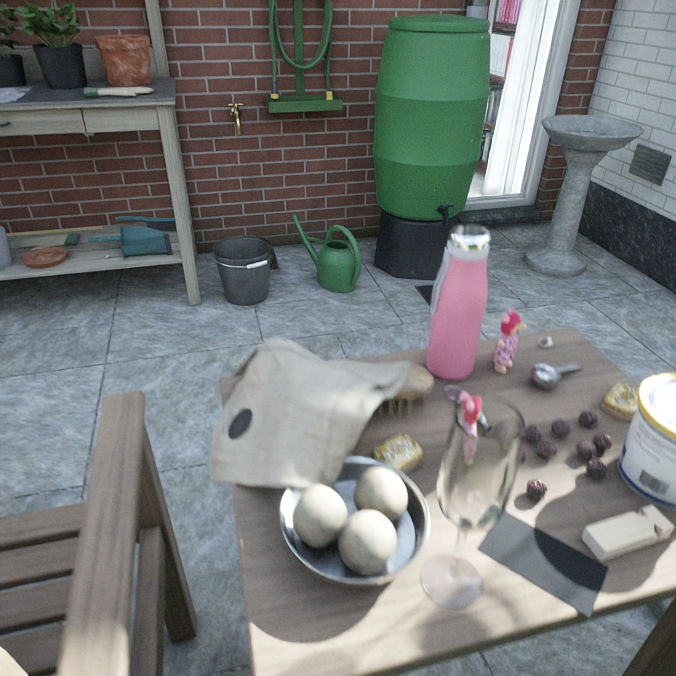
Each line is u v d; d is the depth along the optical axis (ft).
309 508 1.671
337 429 1.874
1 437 5.486
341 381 1.982
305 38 7.765
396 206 7.920
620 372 2.620
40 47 6.216
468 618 1.599
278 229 9.301
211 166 8.430
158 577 2.834
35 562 2.816
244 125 8.215
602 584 1.691
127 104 6.051
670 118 7.900
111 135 7.830
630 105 8.587
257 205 8.968
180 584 3.460
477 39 6.687
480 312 2.352
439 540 1.821
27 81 6.973
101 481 2.337
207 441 5.471
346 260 7.838
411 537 1.785
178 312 7.573
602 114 9.199
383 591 1.667
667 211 8.166
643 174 8.465
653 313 7.701
